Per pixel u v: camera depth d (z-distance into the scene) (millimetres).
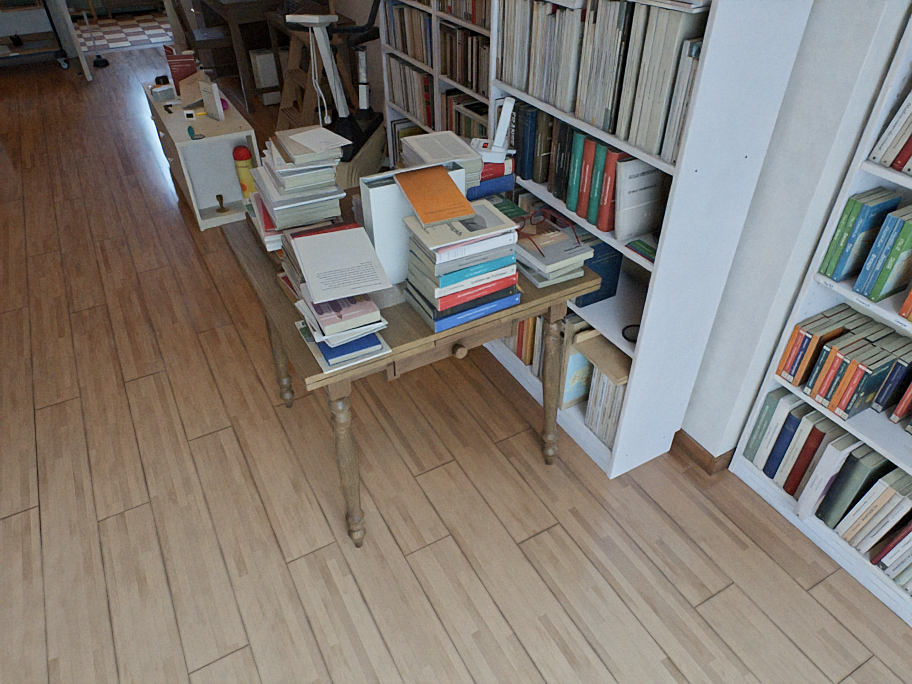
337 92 3115
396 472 2072
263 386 2401
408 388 2388
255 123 4617
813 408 1808
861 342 1622
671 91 1367
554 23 1609
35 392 2381
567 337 1966
